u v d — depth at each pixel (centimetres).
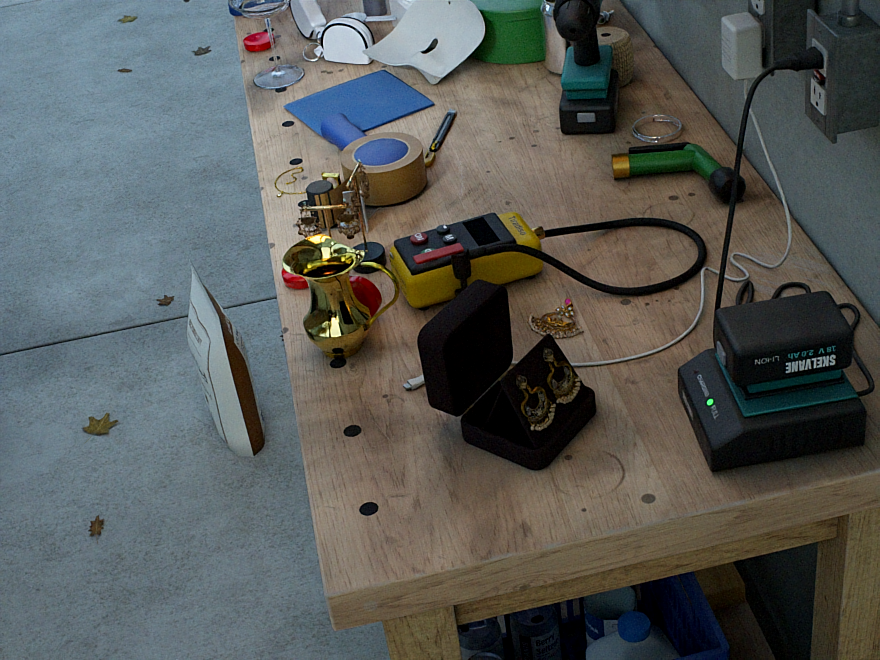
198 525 265.1
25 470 285.6
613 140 183.2
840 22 129.7
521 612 186.7
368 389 146.0
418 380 145.1
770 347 123.9
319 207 153.6
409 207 175.7
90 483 279.5
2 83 453.8
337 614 123.8
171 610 247.4
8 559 263.9
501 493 130.2
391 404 143.4
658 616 191.7
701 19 185.0
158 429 291.2
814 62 130.7
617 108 187.8
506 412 139.4
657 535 125.4
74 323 329.0
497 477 132.1
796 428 125.9
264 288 330.7
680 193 170.1
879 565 138.7
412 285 153.7
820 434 126.6
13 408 304.0
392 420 141.2
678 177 173.3
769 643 215.9
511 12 200.9
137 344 318.2
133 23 481.6
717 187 165.0
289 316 159.1
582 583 135.6
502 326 139.9
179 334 319.4
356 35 209.8
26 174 396.7
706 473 128.7
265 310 322.9
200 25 471.7
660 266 157.6
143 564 258.1
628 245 162.1
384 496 132.0
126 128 412.8
